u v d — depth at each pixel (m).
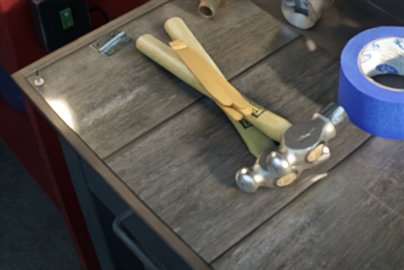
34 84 0.731
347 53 0.697
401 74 0.741
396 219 0.587
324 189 0.618
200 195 0.613
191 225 0.585
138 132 0.677
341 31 0.807
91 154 0.655
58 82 0.735
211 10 0.824
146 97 0.717
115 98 0.716
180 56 0.709
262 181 0.608
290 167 0.594
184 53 0.714
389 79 0.740
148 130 0.679
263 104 0.709
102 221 0.838
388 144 0.660
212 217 0.593
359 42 0.711
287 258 0.557
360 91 0.653
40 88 0.726
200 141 0.667
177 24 0.788
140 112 0.699
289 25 0.817
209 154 0.654
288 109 0.702
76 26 1.106
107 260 0.900
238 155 0.653
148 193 0.614
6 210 1.657
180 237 0.575
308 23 0.804
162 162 0.645
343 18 0.827
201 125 0.685
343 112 0.625
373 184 0.621
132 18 0.826
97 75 0.744
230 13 0.833
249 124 0.659
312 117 0.693
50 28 1.068
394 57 0.730
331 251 0.562
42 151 1.263
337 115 0.621
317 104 0.708
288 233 0.578
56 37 1.085
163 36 0.799
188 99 0.715
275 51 0.776
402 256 0.554
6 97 1.733
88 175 0.762
